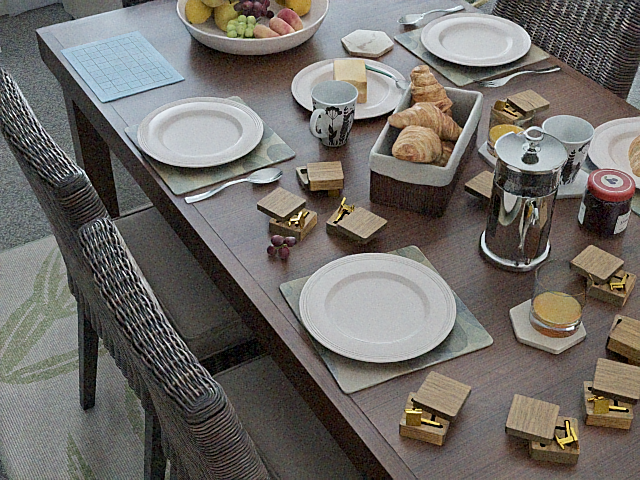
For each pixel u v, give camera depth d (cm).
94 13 306.3
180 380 114.1
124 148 180.8
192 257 194.4
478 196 162.4
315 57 203.7
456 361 136.6
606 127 178.9
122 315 123.6
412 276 147.4
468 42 206.5
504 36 208.1
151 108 188.0
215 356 182.8
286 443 158.2
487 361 136.7
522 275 150.7
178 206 164.1
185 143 176.7
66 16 382.1
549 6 211.3
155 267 191.8
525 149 142.5
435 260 153.4
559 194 165.2
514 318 141.9
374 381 133.0
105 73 197.7
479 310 144.6
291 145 178.3
